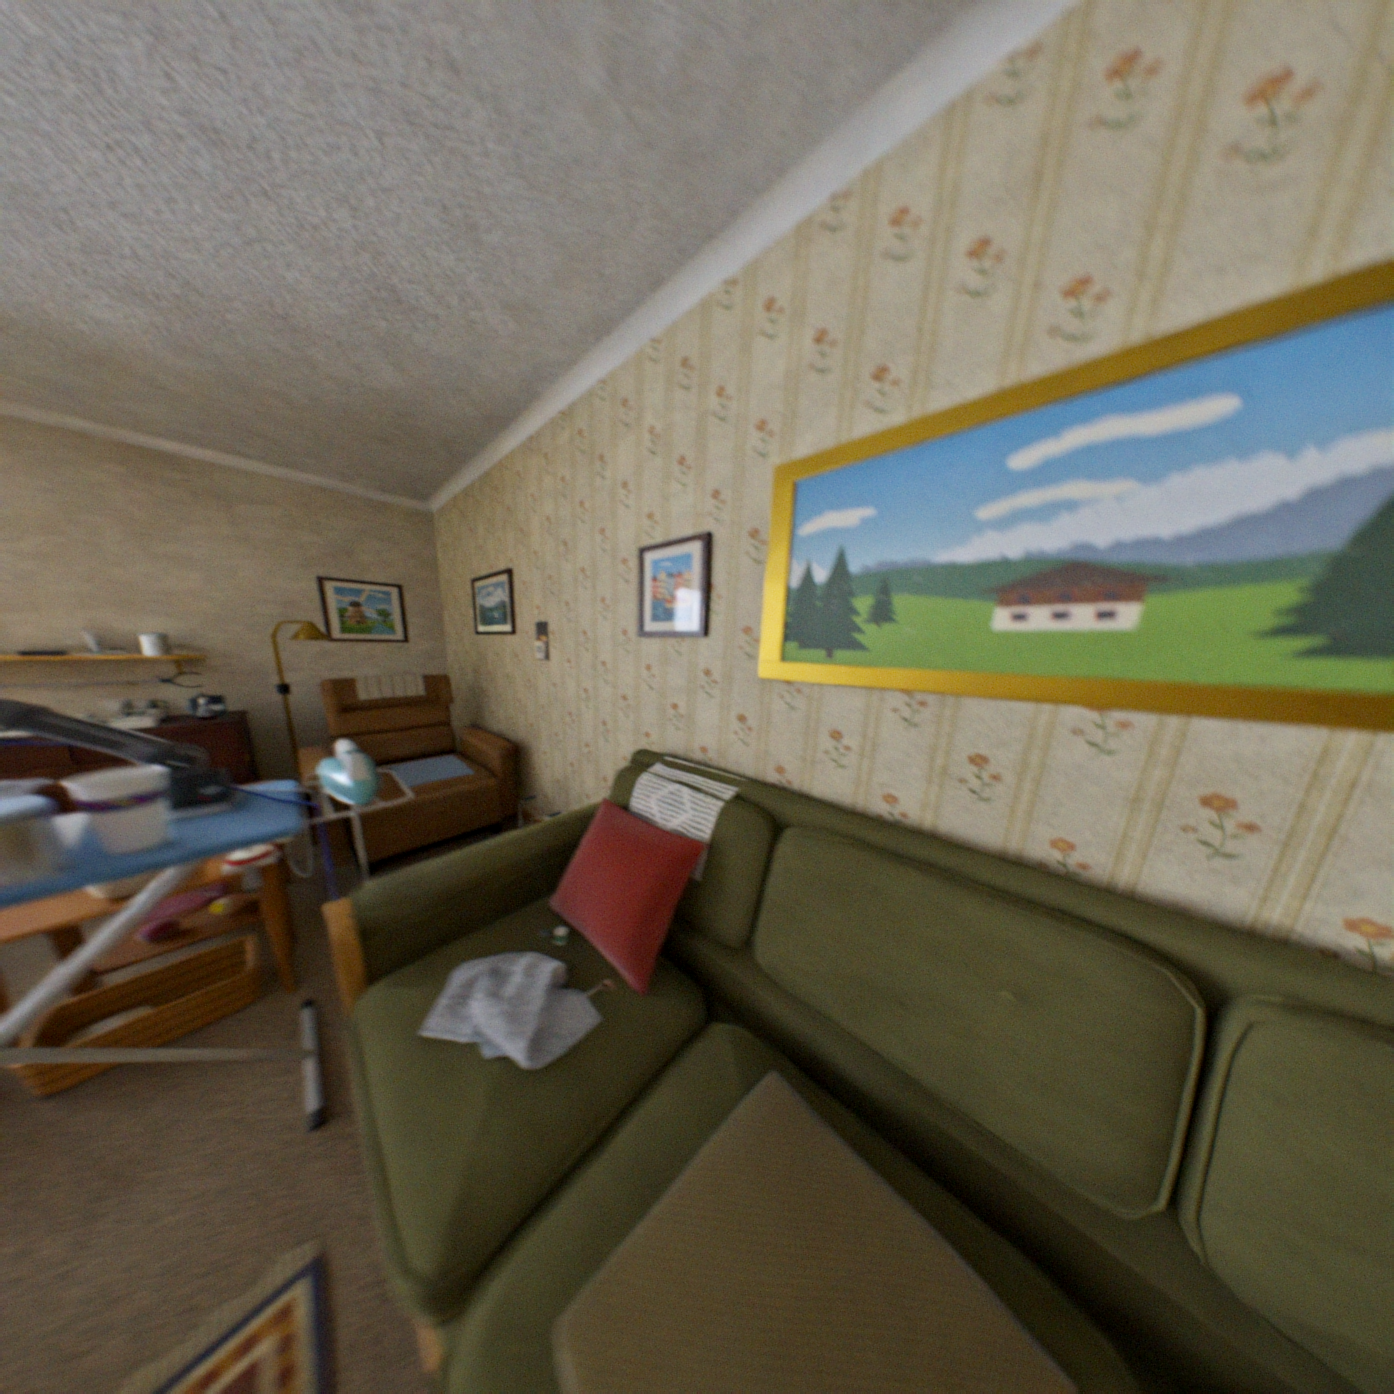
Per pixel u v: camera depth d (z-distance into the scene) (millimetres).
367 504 2386
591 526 1408
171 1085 863
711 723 1129
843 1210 440
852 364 751
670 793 1002
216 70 618
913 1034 580
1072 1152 463
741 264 880
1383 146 392
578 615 1546
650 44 583
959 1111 552
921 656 726
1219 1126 416
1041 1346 384
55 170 757
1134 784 568
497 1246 457
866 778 838
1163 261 492
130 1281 601
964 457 644
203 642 2009
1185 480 495
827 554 822
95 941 681
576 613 1554
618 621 1371
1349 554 427
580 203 796
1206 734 517
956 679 687
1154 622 528
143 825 613
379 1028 689
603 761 1560
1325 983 418
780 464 860
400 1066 626
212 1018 999
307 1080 866
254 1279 605
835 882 690
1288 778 478
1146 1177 435
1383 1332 333
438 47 590
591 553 1430
